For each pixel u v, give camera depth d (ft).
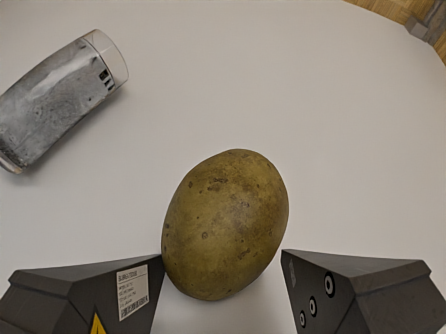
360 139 0.746
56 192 0.568
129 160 0.633
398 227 0.615
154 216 0.573
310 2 1.193
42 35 0.880
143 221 0.565
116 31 0.894
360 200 0.644
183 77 0.788
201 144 0.676
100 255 0.514
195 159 0.653
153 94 0.743
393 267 0.165
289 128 0.732
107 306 0.218
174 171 0.632
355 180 0.673
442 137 0.822
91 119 0.681
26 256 0.478
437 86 1.010
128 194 0.591
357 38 1.065
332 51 0.963
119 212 0.567
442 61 1.192
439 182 0.708
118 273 0.257
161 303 0.483
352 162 0.700
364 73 0.922
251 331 0.471
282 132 0.722
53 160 0.608
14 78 0.743
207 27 0.941
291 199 0.627
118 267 0.269
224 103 0.750
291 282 0.361
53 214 0.540
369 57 0.994
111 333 0.212
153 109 0.716
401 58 1.060
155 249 0.538
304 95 0.805
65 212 0.548
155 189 0.604
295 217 0.606
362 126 0.774
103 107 0.705
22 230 0.506
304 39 0.976
